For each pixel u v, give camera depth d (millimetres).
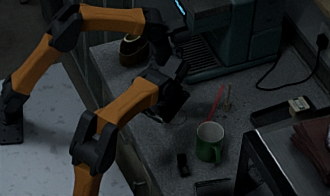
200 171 2209
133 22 2138
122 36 2764
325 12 1928
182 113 2355
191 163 2227
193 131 2308
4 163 2243
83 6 2111
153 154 2245
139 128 2310
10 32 3903
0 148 2279
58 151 2278
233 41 2361
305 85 2450
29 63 2190
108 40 2982
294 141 1914
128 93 1847
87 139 1793
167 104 2044
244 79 2460
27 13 4003
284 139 1920
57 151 2278
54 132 2327
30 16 3988
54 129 2335
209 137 2256
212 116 2351
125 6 2627
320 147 1839
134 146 2489
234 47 2383
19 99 2245
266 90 2428
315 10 2401
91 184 1822
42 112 2379
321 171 1830
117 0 2702
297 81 2461
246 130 2317
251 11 2297
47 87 2450
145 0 2532
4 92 2252
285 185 1827
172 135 2295
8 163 2243
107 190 2189
